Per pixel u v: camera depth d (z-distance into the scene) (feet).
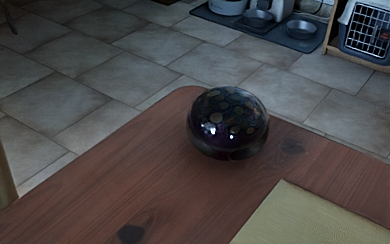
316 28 7.828
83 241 1.153
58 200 1.257
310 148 1.505
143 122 1.563
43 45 7.127
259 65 7.024
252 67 6.962
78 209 1.236
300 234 1.201
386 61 6.748
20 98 5.953
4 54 6.837
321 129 5.807
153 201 1.277
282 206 1.277
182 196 1.299
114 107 5.922
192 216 1.242
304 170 1.417
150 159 1.415
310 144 1.521
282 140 1.530
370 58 6.856
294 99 6.324
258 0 8.039
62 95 6.067
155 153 1.439
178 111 1.626
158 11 8.402
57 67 6.626
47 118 5.650
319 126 5.856
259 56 7.254
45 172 4.895
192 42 7.498
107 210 1.240
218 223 1.227
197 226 1.215
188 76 6.647
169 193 1.305
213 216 1.246
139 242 1.161
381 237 1.208
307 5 8.696
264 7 8.037
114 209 1.244
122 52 7.099
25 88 6.145
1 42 7.128
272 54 7.335
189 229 1.205
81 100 6.003
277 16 8.132
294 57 7.300
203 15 8.341
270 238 1.185
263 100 6.258
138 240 1.166
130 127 1.537
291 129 1.581
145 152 1.440
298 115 6.024
